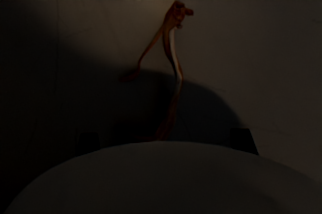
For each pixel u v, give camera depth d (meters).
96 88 0.184
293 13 0.166
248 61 0.170
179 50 0.176
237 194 0.080
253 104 0.170
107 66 0.182
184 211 0.076
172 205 0.078
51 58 0.187
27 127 0.191
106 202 0.082
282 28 0.167
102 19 0.182
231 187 0.082
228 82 0.172
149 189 0.082
